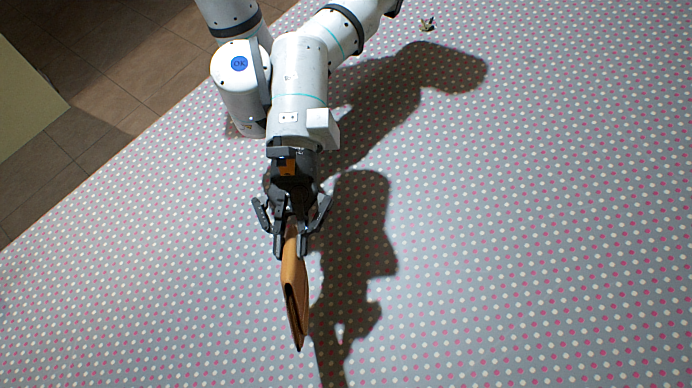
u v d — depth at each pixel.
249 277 1.005
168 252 1.086
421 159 1.061
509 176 0.989
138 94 2.802
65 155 2.670
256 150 1.186
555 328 0.819
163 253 1.088
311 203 0.826
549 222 0.919
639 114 0.995
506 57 1.158
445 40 1.234
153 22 3.158
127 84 2.876
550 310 0.836
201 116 1.295
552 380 0.779
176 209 1.146
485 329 0.844
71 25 3.374
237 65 0.846
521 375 0.793
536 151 1.005
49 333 1.046
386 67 1.232
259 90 0.838
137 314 1.021
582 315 0.820
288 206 0.816
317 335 0.907
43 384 0.985
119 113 2.752
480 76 1.145
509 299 0.861
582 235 0.891
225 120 1.266
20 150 2.783
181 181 1.189
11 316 1.094
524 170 0.989
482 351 0.826
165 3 3.244
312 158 0.825
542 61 1.126
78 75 3.040
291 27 1.405
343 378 0.856
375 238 0.986
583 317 0.818
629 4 1.156
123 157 1.282
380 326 0.889
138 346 0.981
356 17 0.985
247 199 1.113
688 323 0.777
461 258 0.921
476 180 1.002
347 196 1.055
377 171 1.071
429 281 0.912
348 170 1.091
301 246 0.797
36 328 1.061
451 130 1.083
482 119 1.079
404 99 1.162
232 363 0.917
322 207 0.803
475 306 0.868
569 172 0.963
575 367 0.781
